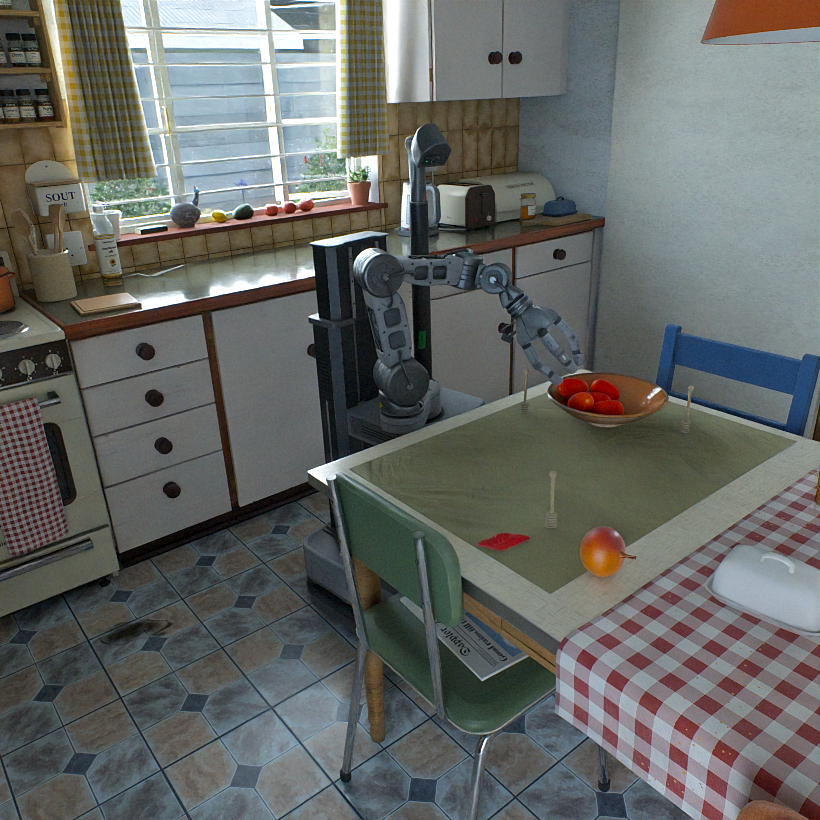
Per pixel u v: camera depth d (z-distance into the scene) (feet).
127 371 7.441
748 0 2.801
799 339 9.440
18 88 7.734
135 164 8.444
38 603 7.627
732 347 5.710
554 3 10.634
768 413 10.054
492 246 10.023
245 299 7.924
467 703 4.289
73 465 7.140
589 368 12.467
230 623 7.286
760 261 9.560
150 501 8.033
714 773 2.775
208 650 6.936
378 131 10.429
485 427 5.524
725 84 9.288
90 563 7.554
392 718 6.085
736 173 9.490
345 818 5.254
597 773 5.516
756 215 9.436
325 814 5.290
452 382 10.460
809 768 2.654
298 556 8.316
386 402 5.626
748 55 8.974
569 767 5.575
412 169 6.168
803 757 2.703
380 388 5.679
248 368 8.310
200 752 5.843
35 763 5.808
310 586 7.213
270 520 9.061
